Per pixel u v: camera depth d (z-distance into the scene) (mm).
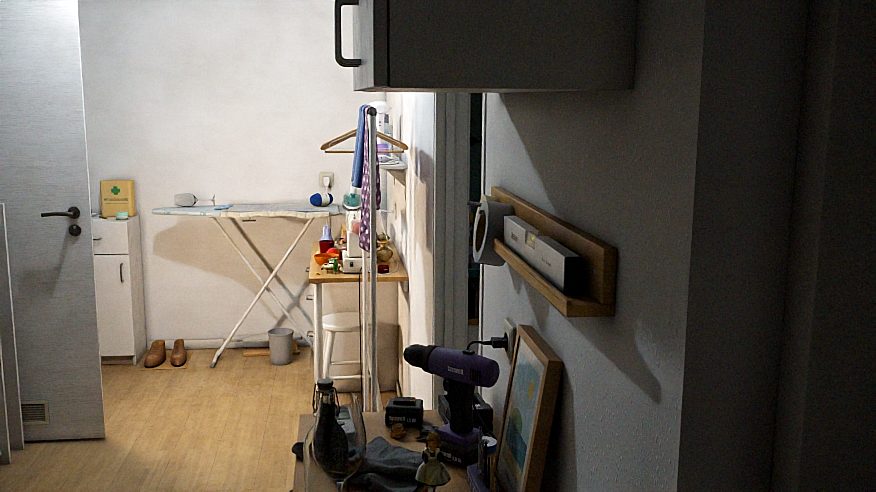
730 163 820
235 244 5039
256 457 3731
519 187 1579
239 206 5053
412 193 3638
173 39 5007
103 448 3819
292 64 5109
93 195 5110
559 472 1329
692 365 852
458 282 2911
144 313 5249
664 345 901
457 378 1553
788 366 845
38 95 3619
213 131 5125
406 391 4091
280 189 5230
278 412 4264
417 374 3544
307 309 5380
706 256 834
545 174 1387
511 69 960
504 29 951
